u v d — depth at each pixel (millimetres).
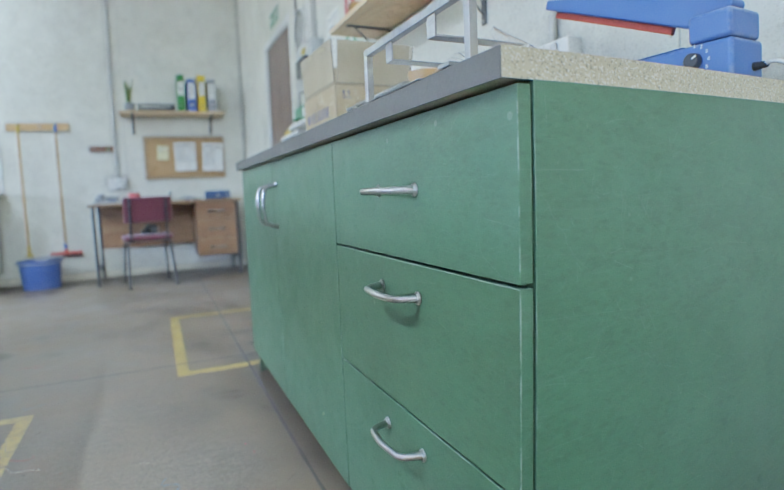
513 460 565
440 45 1761
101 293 4222
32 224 4777
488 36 1512
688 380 662
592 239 567
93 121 4927
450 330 669
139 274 5207
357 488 1073
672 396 651
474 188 593
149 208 4423
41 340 2807
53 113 4775
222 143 5440
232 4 5381
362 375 987
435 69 1205
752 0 834
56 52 4741
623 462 621
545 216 536
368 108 801
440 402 709
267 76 4313
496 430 591
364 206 908
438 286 689
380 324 884
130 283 4347
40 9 4651
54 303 3861
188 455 1490
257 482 1338
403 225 771
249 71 5008
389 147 794
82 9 4800
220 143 5433
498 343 574
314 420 1355
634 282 602
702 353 670
